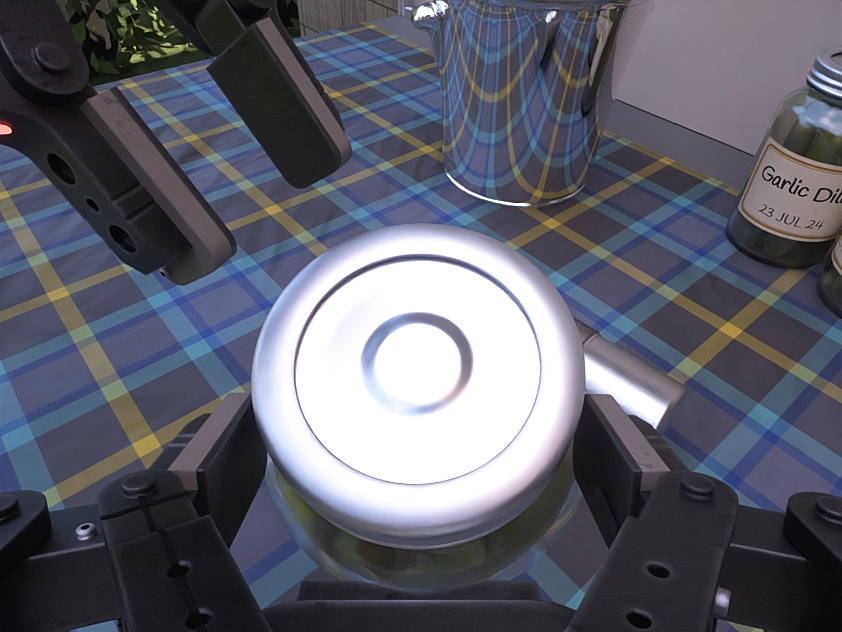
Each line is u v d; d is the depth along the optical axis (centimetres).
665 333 48.7
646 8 50.0
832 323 50.1
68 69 10.1
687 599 6.5
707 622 6.4
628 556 7.1
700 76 72.3
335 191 63.4
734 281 53.9
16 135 10.5
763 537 9.1
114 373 44.2
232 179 64.6
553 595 33.2
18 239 55.9
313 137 14.6
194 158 67.8
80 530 8.9
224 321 48.5
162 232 11.3
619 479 10.9
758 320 50.2
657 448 11.8
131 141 10.8
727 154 71.7
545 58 49.4
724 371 45.8
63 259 53.9
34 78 9.7
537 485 11.5
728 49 68.5
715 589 6.8
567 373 12.4
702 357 46.9
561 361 12.5
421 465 11.9
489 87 52.9
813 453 40.5
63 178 11.1
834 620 8.7
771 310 51.1
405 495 11.4
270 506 36.7
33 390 42.9
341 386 12.7
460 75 54.3
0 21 9.5
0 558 7.9
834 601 8.6
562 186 60.5
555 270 54.4
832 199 49.3
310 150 14.9
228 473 11.3
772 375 45.6
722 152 72.0
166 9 14.1
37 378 43.7
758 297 52.3
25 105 10.0
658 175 67.5
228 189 63.2
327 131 14.4
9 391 42.8
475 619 6.9
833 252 50.8
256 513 36.4
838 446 41.0
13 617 8.6
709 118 73.7
